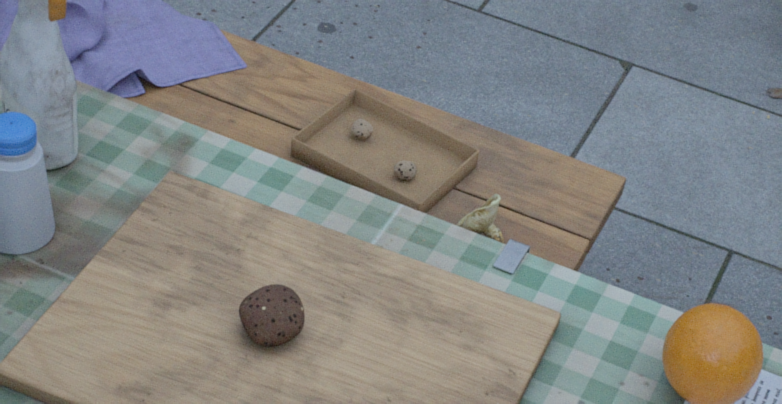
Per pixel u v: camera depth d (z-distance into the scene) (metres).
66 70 1.367
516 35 2.961
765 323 2.446
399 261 1.351
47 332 1.247
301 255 1.344
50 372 1.216
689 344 1.239
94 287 1.289
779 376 1.320
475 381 1.256
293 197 1.424
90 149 1.444
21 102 1.375
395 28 2.936
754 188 2.693
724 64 2.962
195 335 1.261
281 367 1.245
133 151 1.448
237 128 1.930
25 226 1.318
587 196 1.904
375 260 1.349
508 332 1.301
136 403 1.202
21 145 1.277
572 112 2.800
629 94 2.858
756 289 2.502
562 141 2.735
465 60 2.883
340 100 1.951
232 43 2.060
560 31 2.986
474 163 1.910
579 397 1.278
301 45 2.864
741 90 2.905
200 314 1.279
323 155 1.870
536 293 1.364
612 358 1.315
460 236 1.409
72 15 2.006
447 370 1.262
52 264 1.328
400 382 1.247
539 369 1.297
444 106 2.773
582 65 2.911
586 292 1.372
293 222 1.374
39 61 1.352
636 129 2.782
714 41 3.016
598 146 2.735
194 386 1.221
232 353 1.251
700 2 3.114
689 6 3.099
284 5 2.954
